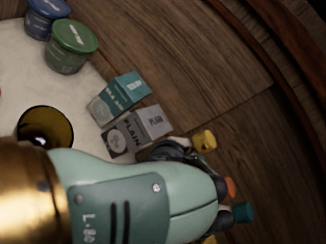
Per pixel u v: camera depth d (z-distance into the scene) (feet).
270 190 0.652
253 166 0.732
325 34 0.288
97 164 0.228
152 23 0.982
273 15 0.444
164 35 0.953
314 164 0.429
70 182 0.213
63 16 1.244
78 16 1.429
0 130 0.955
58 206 0.164
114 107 1.014
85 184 0.206
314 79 0.366
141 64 1.154
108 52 1.338
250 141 0.729
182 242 0.188
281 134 0.575
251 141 0.724
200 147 0.756
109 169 0.222
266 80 0.577
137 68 1.190
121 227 0.186
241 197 0.817
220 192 0.192
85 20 1.390
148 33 1.030
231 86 0.736
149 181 0.201
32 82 1.192
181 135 1.104
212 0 0.656
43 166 0.183
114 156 1.059
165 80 1.053
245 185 0.787
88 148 1.073
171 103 1.070
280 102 0.555
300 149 0.493
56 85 1.247
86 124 1.159
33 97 1.133
